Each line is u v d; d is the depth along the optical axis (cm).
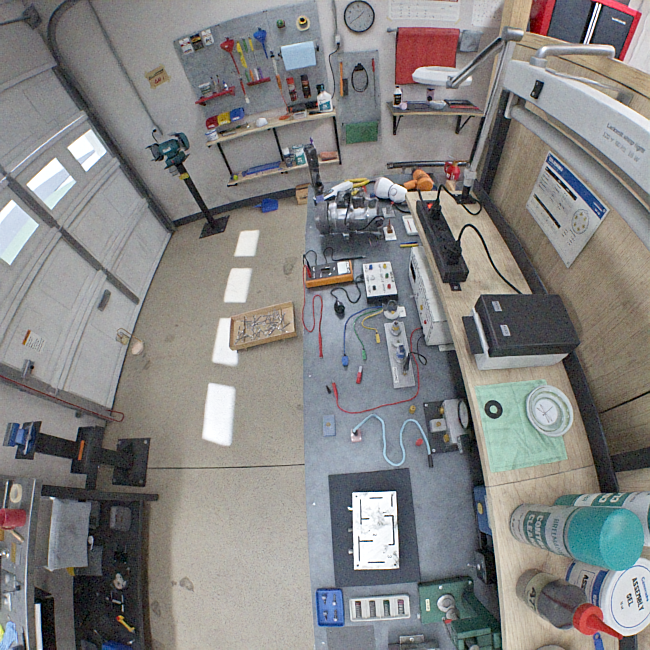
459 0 98.8
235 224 265.2
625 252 30.0
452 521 62.5
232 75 147.2
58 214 132.9
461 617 50.8
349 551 59.7
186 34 108.7
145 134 175.3
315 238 106.5
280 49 135.1
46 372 135.1
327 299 92.5
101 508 142.4
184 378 193.9
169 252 264.2
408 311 87.2
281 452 164.8
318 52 139.9
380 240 102.0
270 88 163.4
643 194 19.8
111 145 165.8
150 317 226.1
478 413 43.6
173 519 153.8
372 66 151.1
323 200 100.4
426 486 66.6
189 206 263.3
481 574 49.3
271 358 191.2
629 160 14.9
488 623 37.7
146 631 124.6
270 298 213.5
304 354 85.0
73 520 89.1
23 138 88.1
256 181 250.8
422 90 172.0
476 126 200.0
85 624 111.1
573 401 42.1
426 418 72.8
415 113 169.0
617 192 18.8
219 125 177.6
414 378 78.1
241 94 163.9
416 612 54.9
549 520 26.7
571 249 41.6
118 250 198.0
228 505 155.0
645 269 27.2
